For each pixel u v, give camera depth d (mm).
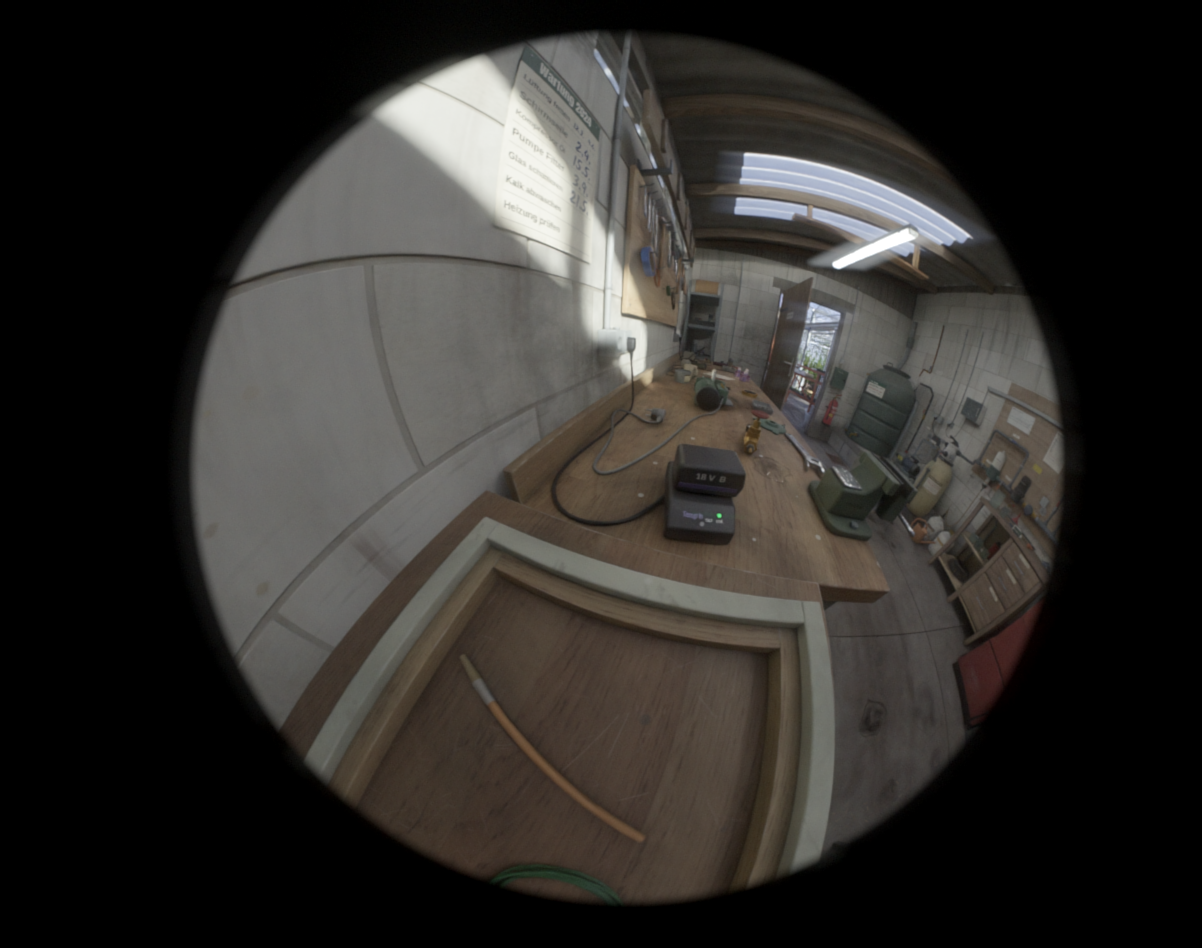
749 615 135
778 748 57
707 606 145
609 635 152
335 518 107
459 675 102
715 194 959
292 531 60
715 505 302
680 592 155
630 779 60
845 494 299
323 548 91
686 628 142
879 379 1703
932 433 1250
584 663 131
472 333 228
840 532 297
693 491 317
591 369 590
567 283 369
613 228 395
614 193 328
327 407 90
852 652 615
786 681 97
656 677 125
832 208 633
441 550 195
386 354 134
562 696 108
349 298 74
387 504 170
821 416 2787
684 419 694
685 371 1126
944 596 574
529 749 68
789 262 1824
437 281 151
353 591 118
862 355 2028
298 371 54
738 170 691
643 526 329
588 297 458
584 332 495
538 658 130
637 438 564
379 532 159
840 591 226
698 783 54
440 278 152
